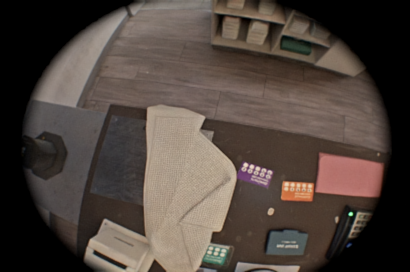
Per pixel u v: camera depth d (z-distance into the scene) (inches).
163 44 59.28
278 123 53.89
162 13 62.23
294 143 16.47
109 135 16.78
